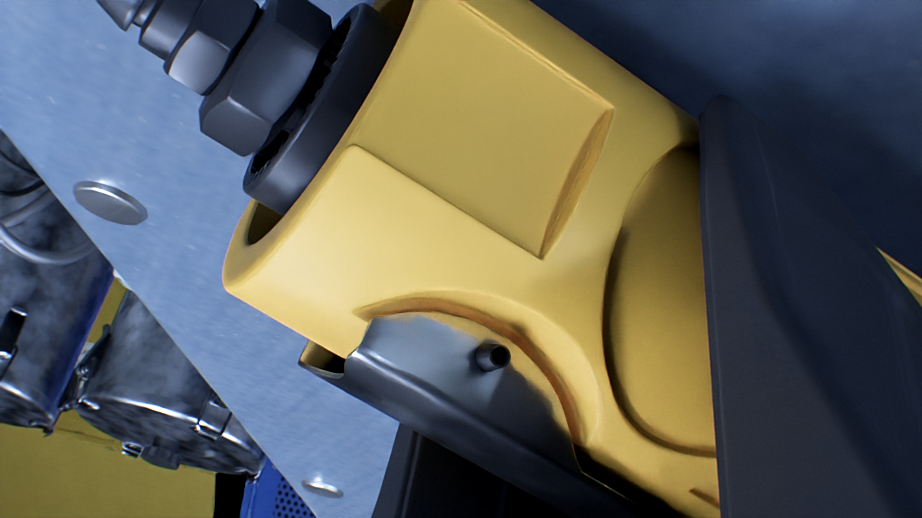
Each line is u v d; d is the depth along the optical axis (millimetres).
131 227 206
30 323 963
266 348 245
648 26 122
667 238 109
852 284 107
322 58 109
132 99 165
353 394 117
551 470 112
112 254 220
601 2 121
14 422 1042
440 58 102
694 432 113
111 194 193
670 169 111
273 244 102
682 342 109
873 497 75
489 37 105
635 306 108
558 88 107
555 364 112
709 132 111
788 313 91
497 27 104
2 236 884
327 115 105
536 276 103
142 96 164
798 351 87
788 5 114
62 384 1004
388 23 112
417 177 100
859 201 140
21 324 952
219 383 276
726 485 87
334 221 99
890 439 97
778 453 83
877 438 79
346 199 99
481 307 109
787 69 122
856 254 111
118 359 905
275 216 125
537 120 105
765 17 116
